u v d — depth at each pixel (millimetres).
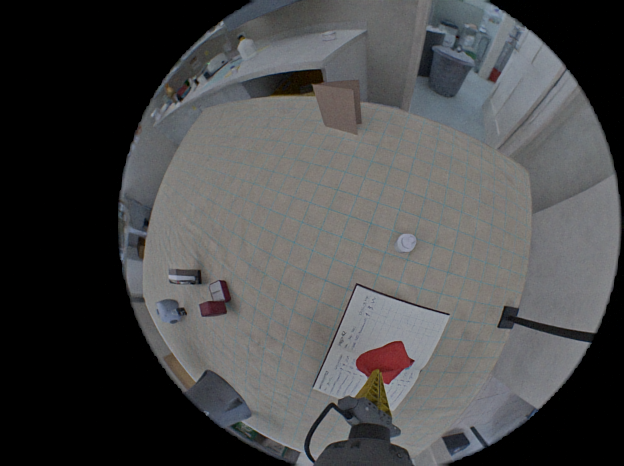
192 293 311
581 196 346
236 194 381
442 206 369
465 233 355
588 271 249
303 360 290
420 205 369
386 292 329
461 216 364
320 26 457
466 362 281
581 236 335
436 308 319
